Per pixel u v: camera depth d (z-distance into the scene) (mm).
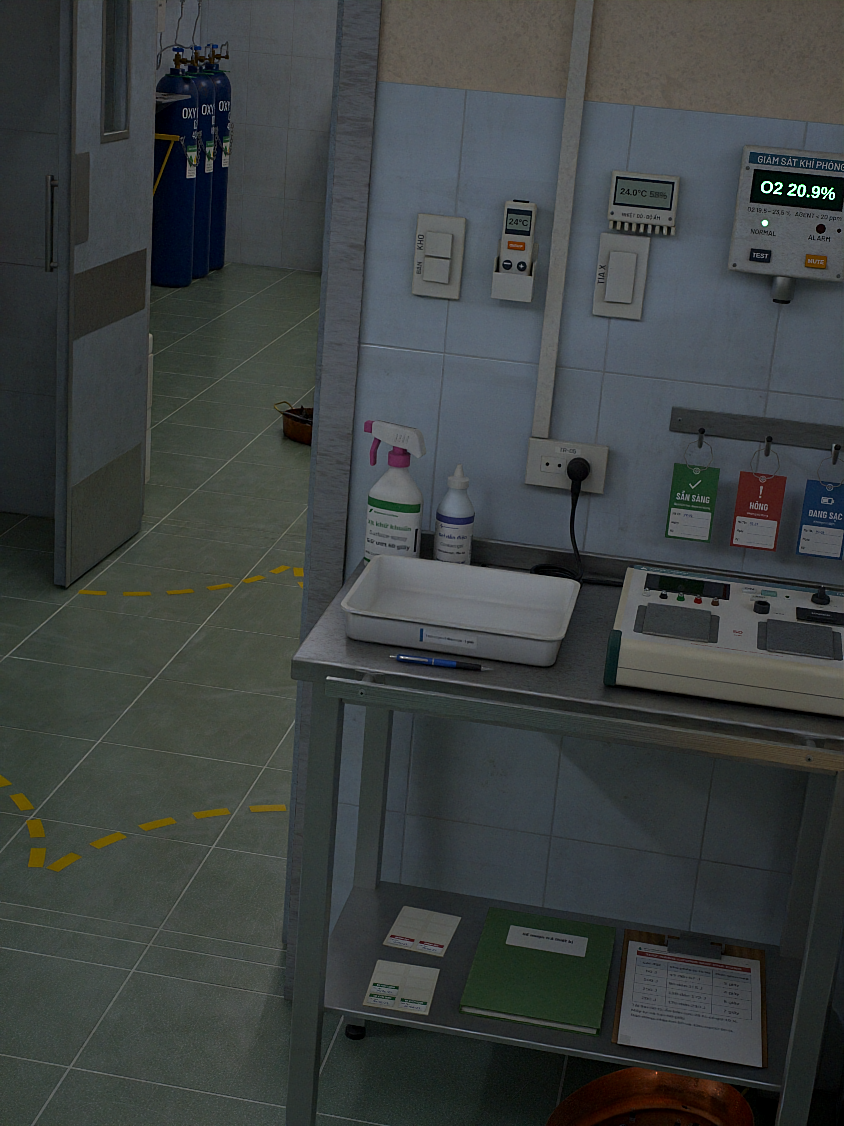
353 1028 3054
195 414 6978
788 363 2646
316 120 10018
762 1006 2696
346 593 2610
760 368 2656
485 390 2746
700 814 2899
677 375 2683
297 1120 2628
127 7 4860
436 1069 2987
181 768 3994
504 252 2649
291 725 4263
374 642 2426
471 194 2656
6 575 5088
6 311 5423
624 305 2655
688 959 2808
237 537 5576
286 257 10296
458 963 2750
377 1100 2893
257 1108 2849
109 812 3767
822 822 2761
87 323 4884
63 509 4950
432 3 2583
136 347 5283
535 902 3005
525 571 2769
